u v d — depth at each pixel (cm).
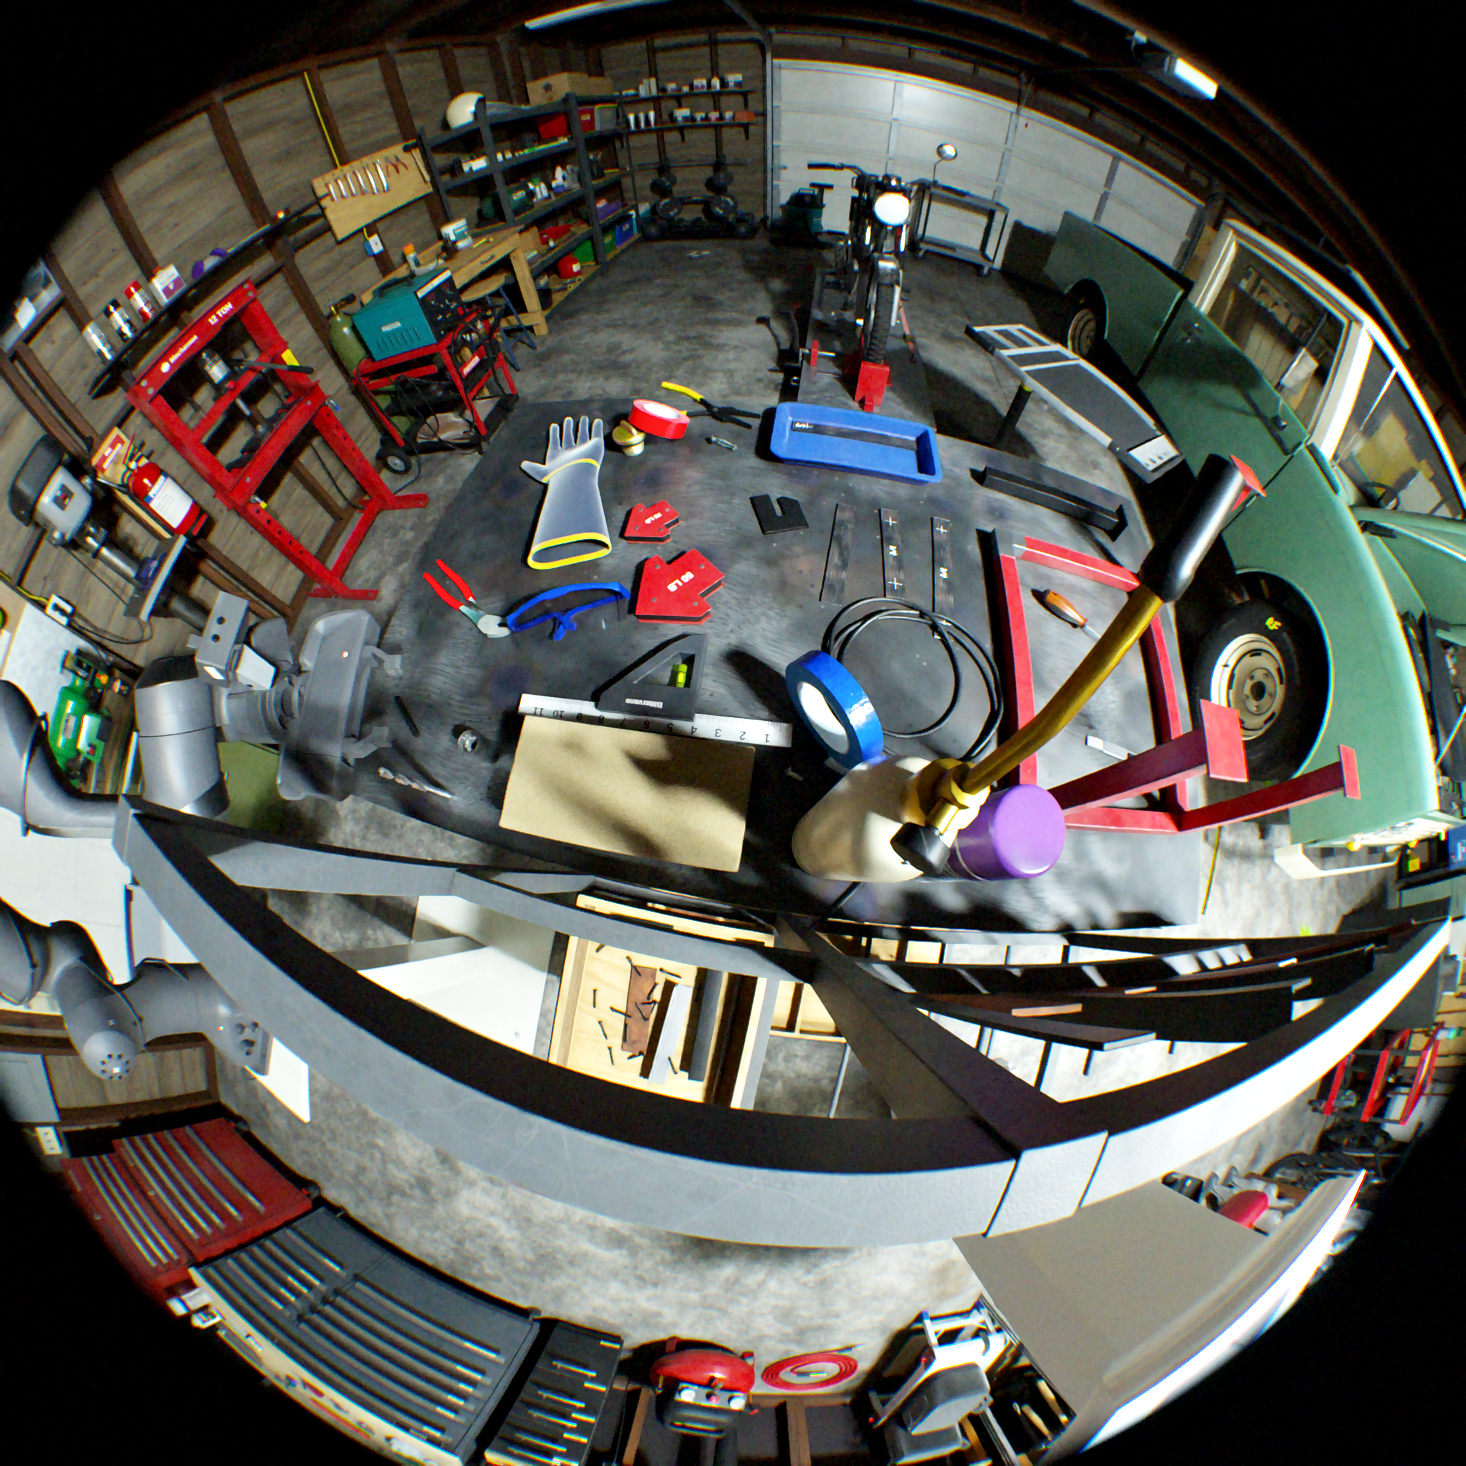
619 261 299.4
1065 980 28.4
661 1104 7.5
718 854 39.7
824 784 47.7
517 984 118.0
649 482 63.1
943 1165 5.4
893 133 190.5
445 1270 70.0
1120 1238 21.5
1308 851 107.0
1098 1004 19.8
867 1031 16.2
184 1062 75.9
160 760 21.2
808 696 47.1
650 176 283.0
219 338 73.7
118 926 65.7
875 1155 6.0
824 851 28.9
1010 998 24.1
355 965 68.8
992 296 271.7
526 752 43.4
